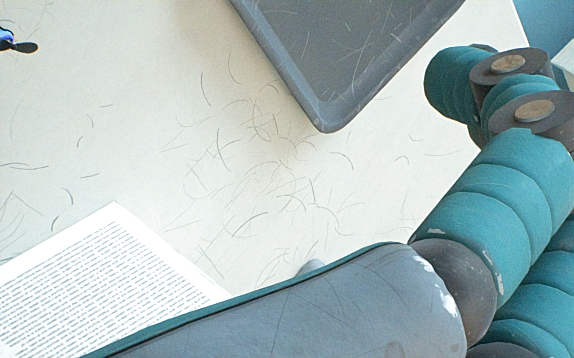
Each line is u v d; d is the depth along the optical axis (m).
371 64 1.034
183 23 0.924
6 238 0.916
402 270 0.206
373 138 1.078
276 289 0.206
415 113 1.094
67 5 0.867
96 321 0.884
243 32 0.957
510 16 1.110
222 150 0.993
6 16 0.845
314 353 0.200
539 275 0.238
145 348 0.198
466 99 0.262
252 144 1.007
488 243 0.216
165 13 0.912
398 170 1.111
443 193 1.157
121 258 0.918
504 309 0.233
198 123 0.969
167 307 0.887
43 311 0.893
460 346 0.208
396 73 1.040
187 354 0.197
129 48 0.908
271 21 0.960
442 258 0.211
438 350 0.206
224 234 1.030
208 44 0.944
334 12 0.991
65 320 0.887
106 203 0.952
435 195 1.152
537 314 0.231
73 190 0.931
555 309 0.232
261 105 0.996
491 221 0.218
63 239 0.934
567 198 0.233
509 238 0.219
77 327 0.882
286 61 0.981
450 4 1.046
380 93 1.061
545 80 0.252
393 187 1.117
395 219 1.135
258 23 0.949
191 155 0.978
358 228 1.114
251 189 1.026
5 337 0.881
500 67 0.257
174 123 0.956
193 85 0.952
